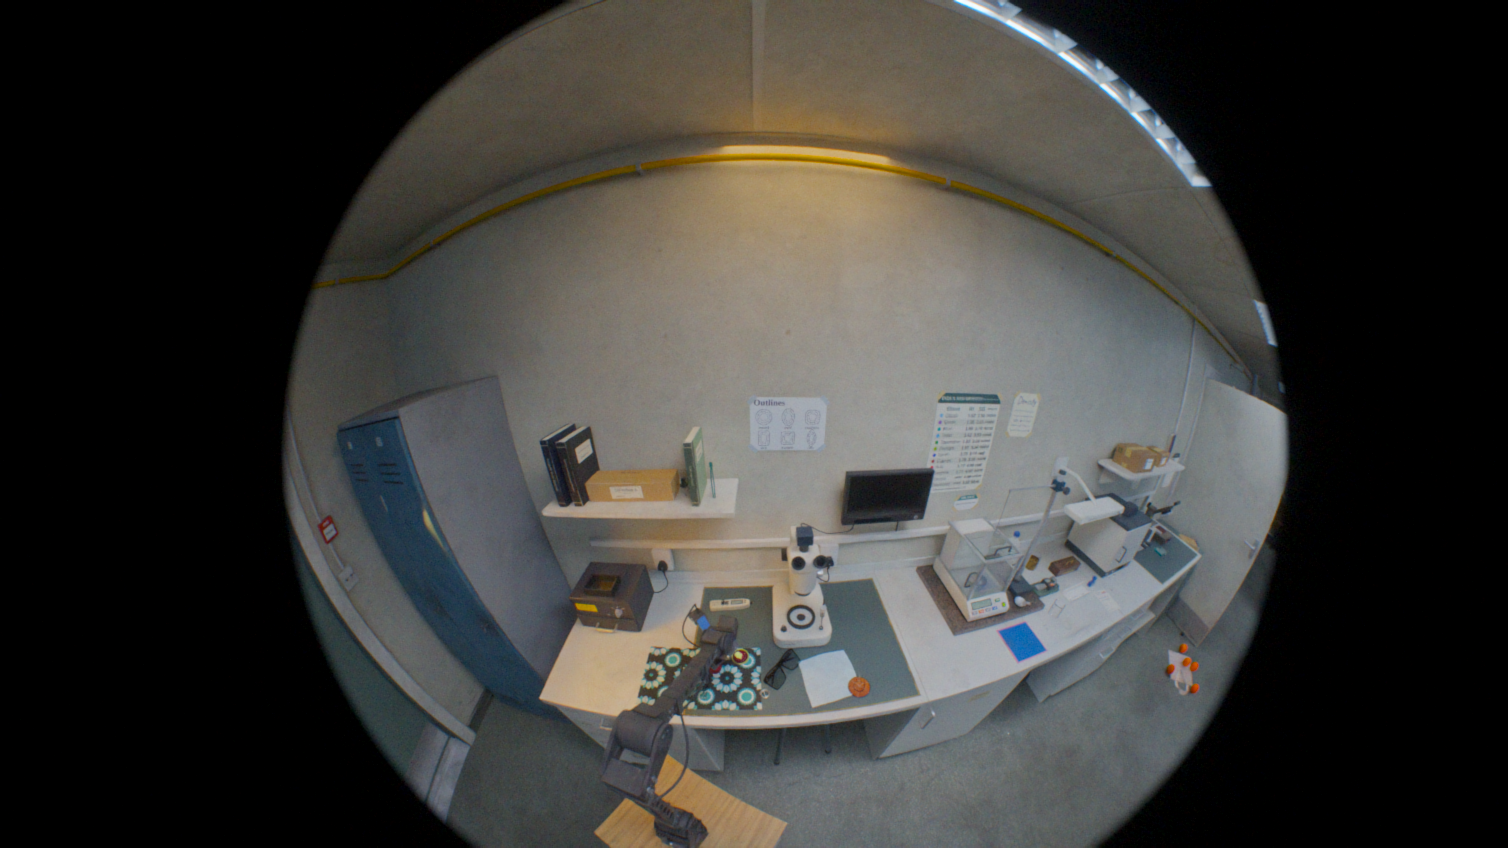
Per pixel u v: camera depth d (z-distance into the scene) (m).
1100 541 1.084
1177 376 1.044
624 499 0.913
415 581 0.660
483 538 0.769
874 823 0.784
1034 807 0.612
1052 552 1.293
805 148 0.681
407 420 0.482
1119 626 0.877
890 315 0.901
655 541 1.163
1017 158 0.547
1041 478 1.208
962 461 1.129
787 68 0.370
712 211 0.746
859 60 0.326
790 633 0.950
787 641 0.929
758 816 0.493
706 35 0.249
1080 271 0.835
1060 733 0.938
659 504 0.912
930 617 1.042
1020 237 0.795
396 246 0.508
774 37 0.271
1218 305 0.598
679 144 0.646
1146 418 1.139
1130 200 0.442
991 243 0.808
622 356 0.892
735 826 0.461
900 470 1.042
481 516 0.772
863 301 0.881
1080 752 0.772
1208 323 0.884
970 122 0.460
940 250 0.821
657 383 0.936
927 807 0.810
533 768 0.811
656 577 1.236
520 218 0.661
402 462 0.485
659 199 0.714
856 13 0.190
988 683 0.751
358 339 0.501
